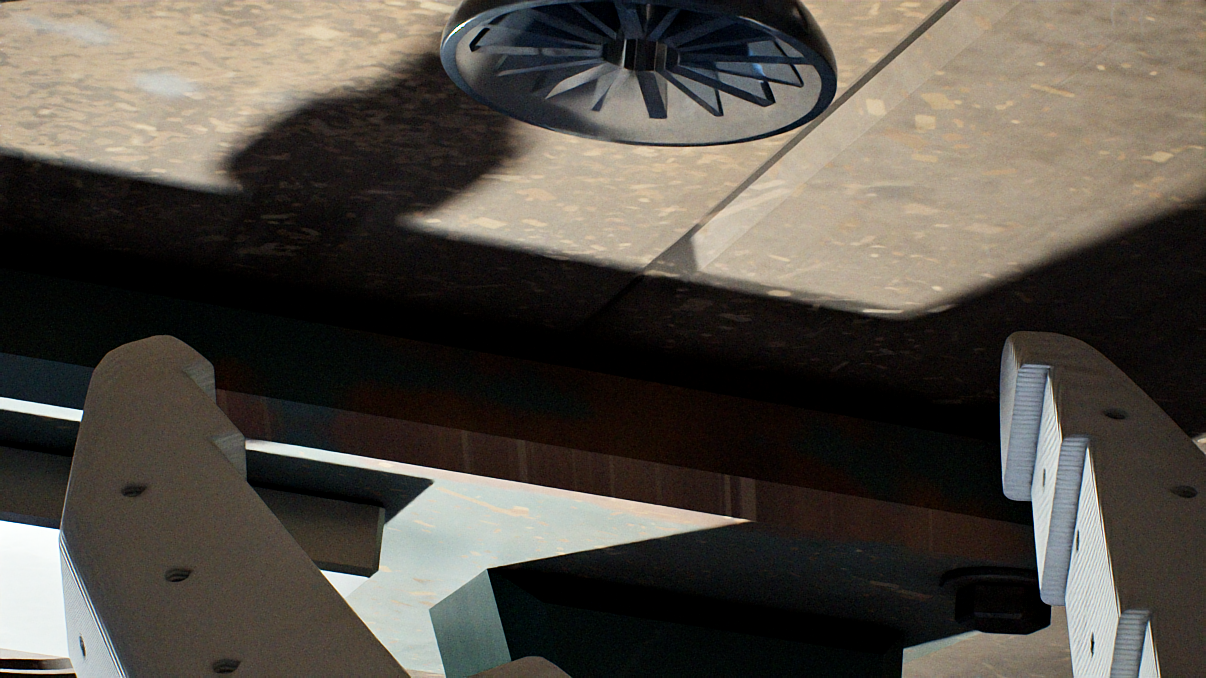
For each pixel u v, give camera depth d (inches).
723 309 17.11
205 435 7.78
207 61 14.14
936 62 13.46
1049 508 8.08
